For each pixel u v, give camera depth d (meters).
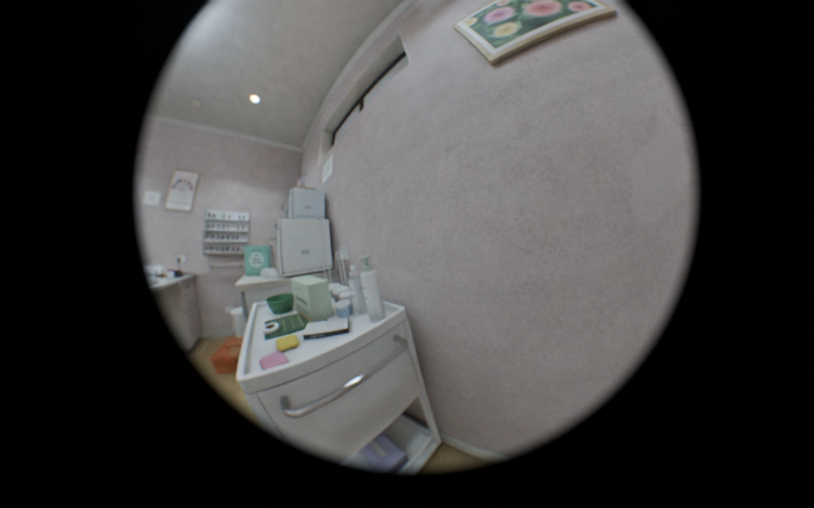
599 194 0.155
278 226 0.560
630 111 0.105
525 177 0.247
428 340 0.324
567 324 0.146
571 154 0.191
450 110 0.371
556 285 0.181
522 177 0.250
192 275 0.479
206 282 0.611
